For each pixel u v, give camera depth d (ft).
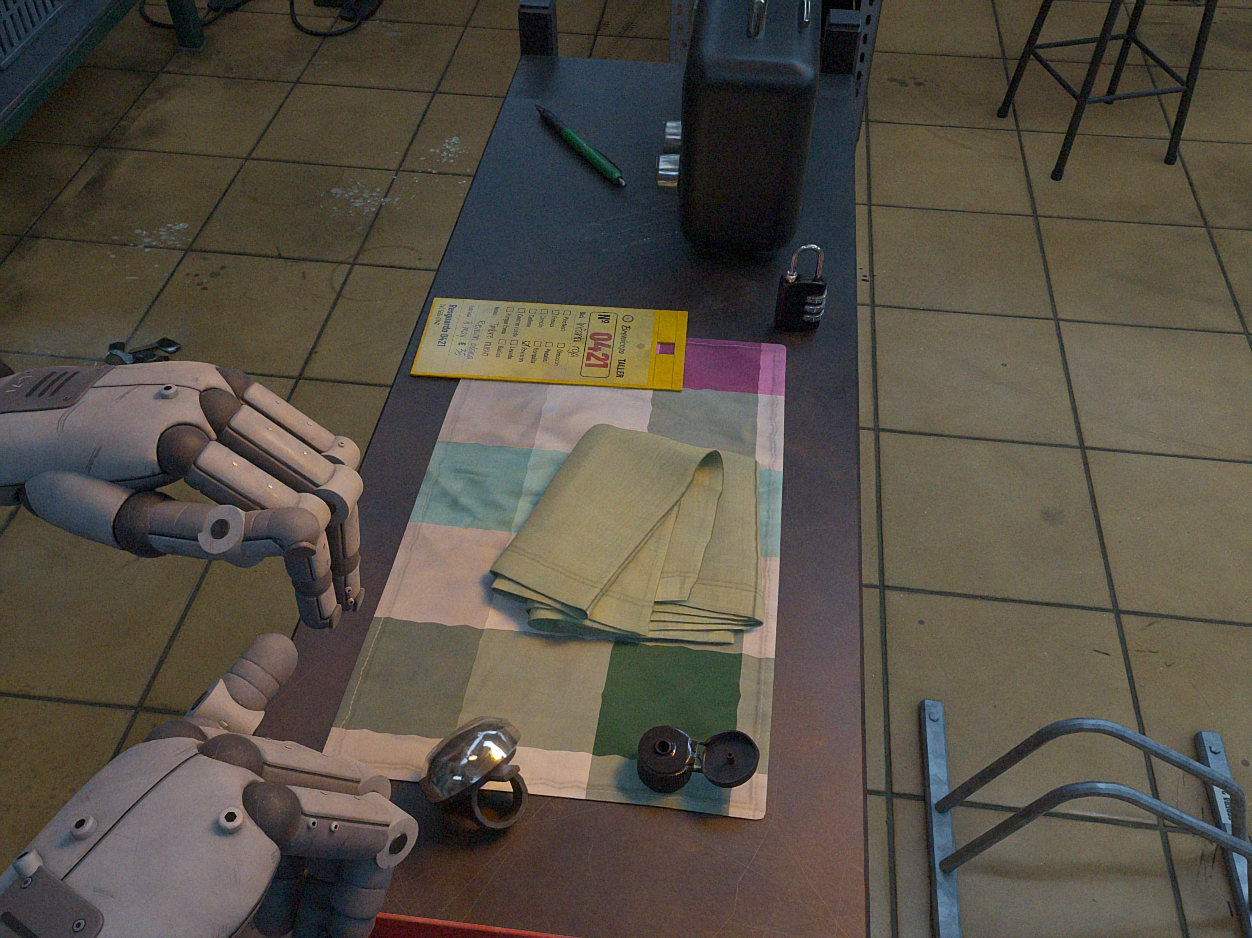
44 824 4.808
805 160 2.480
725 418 2.332
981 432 6.405
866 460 6.255
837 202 2.869
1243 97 8.916
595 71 3.325
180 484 6.124
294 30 9.677
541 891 1.661
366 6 9.886
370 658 1.932
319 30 9.681
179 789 1.004
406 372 2.431
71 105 8.812
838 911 1.643
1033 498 6.066
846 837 1.719
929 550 5.820
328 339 6.943
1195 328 7.029
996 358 6.834
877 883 4.634
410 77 9.144
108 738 5.081
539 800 1.758
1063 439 6.369
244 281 7.331
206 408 1.417
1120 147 8.436
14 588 5.648
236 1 9.932
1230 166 8.256
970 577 5.703
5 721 5.141
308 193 8.019
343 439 1.560
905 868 4.677
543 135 3.085
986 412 6.516
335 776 1.152
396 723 1.846
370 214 7.848
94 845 0.977
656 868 1.685
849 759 1.807
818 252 2.383
